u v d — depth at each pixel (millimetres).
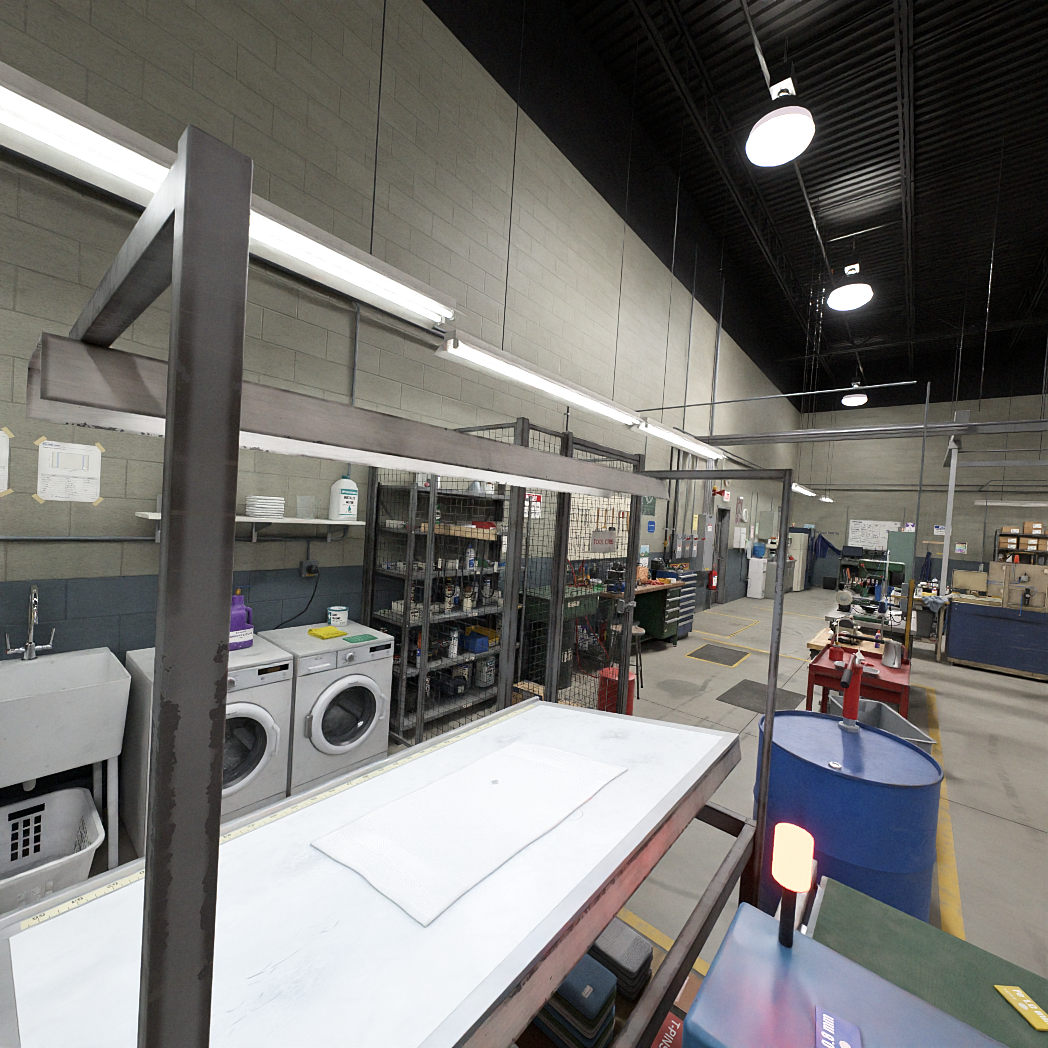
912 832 1520
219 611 253
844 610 4985
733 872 1225
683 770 1255
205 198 236
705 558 8711
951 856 2482
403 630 3255
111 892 904
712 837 2510
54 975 715
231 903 850
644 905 2035
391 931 757
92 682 2264
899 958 1060
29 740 1788
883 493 13678
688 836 2505
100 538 2329
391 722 3344
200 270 236
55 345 474
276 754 2352
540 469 1074
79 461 2271
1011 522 11973
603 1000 1253
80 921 830
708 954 1822
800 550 13030
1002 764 3565
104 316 417
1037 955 1913
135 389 518
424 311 2356
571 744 1489
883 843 1520
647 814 1050
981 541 12322
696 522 8649
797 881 769
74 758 1894
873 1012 691
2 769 1743
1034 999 984
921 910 1549
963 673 5989
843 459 14331
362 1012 619
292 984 670
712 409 8763
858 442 14096
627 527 6444
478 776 1296
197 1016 258
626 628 3551
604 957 1471
